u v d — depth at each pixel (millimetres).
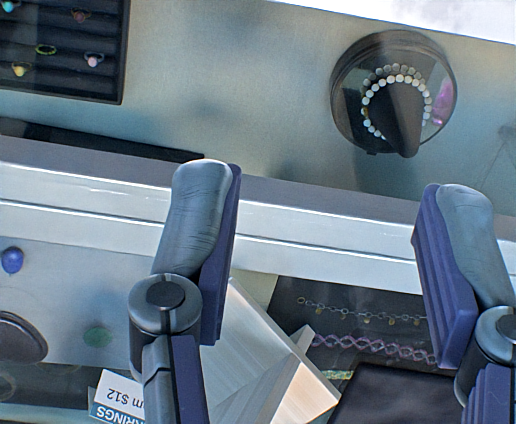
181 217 141
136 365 128
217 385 457
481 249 141
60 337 787
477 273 135
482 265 137
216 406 462
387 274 455
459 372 134
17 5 777
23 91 842
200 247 134
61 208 419
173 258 132
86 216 421
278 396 399
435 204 151
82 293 748
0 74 832
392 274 455
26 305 756
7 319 452
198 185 147
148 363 118
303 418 447
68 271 729
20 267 711
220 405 457
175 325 120
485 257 139
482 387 119
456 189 153
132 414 483
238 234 434
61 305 758
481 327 126
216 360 451
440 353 136
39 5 790
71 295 749
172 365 114
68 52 823
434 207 150
